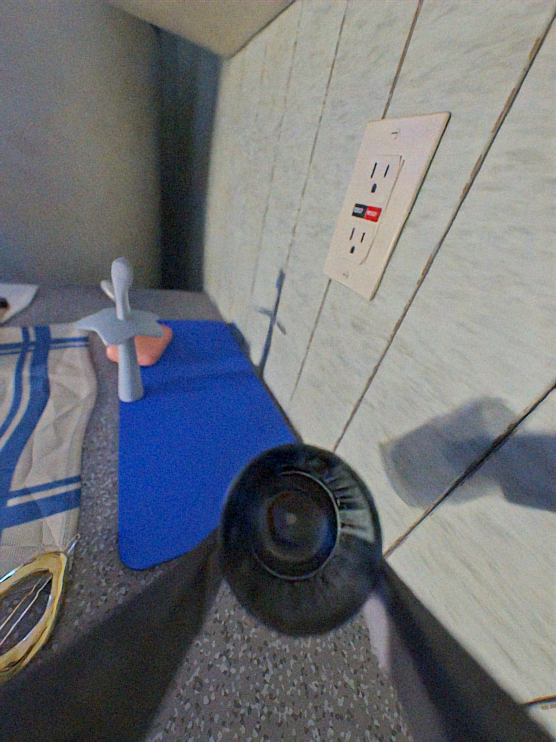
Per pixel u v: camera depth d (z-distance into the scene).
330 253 0.241
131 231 0.641
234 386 0.365
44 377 0.307
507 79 0.125
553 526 0.122
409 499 0.190
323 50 0.237
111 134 0.521
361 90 0.203
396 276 0.188
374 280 0.199
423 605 0.058
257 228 0.385
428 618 0.054
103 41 0.450
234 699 0.143
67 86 0.447
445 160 0.153
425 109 0.161
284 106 0.302
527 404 0.128
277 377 0.360
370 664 0.167
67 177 0.508
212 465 0.256
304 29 0.259
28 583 0.162
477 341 0.145
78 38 0.427
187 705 0.138
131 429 0.270
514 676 0.138
